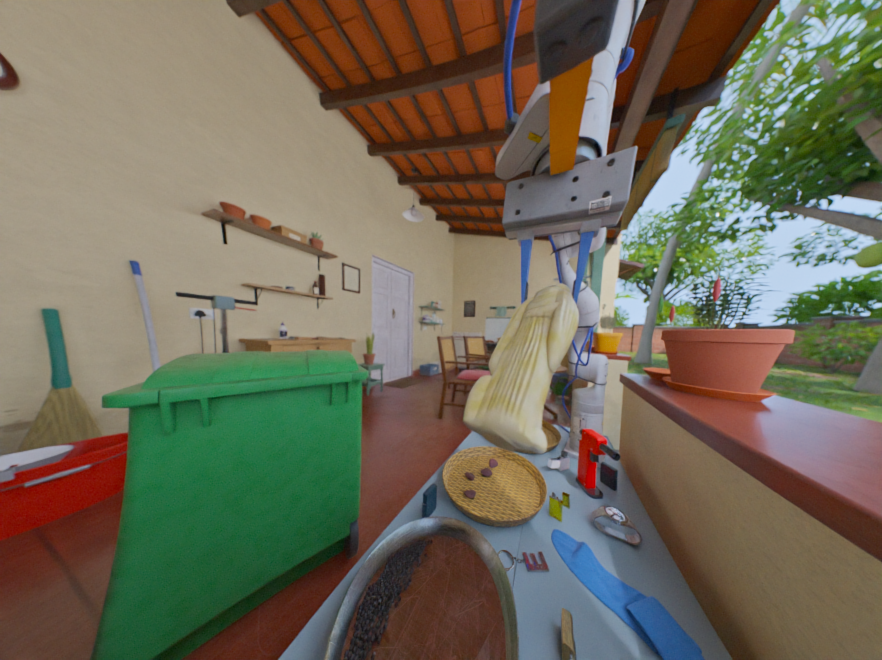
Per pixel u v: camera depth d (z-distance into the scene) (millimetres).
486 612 316
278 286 2093
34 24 1439
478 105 2104
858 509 229
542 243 4631
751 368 529
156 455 545
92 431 1415
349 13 1835
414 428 1965
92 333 1472
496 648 288
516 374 163
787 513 293
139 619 571
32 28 1434
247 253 1992
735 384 542
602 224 238
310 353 828
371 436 1798
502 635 298
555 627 312
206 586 618
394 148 2869
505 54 189
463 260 5449
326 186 2582
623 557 405
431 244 4611
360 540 935
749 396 529
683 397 542
